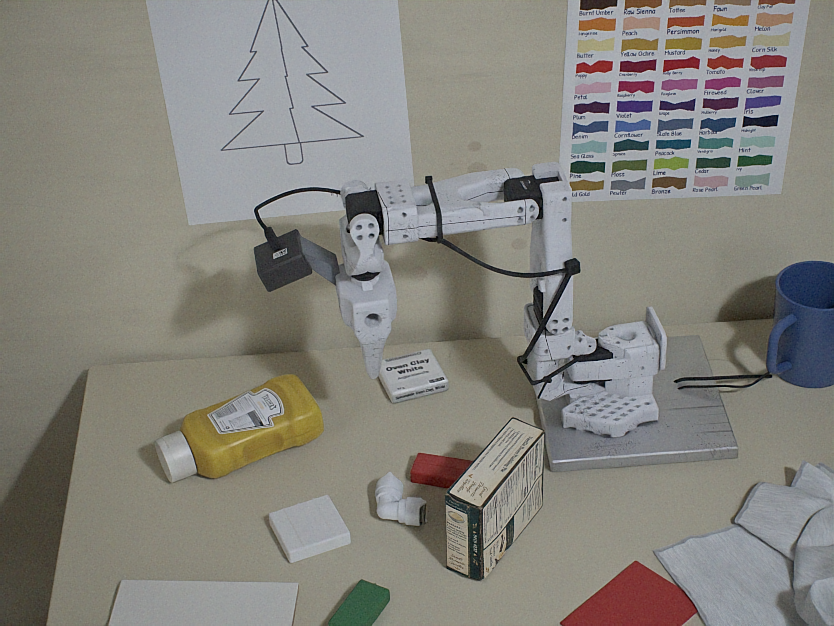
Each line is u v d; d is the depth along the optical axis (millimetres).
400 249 1553
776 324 1468
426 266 1567
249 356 1595
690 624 1289
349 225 1332
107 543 1390
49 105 1438
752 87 1470
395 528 1391
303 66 1429
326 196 1511
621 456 1433
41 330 1584
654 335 1456
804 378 1512
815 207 1554
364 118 1464
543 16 1416
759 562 1339
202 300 1575
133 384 1566
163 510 1421
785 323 1467
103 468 1469
